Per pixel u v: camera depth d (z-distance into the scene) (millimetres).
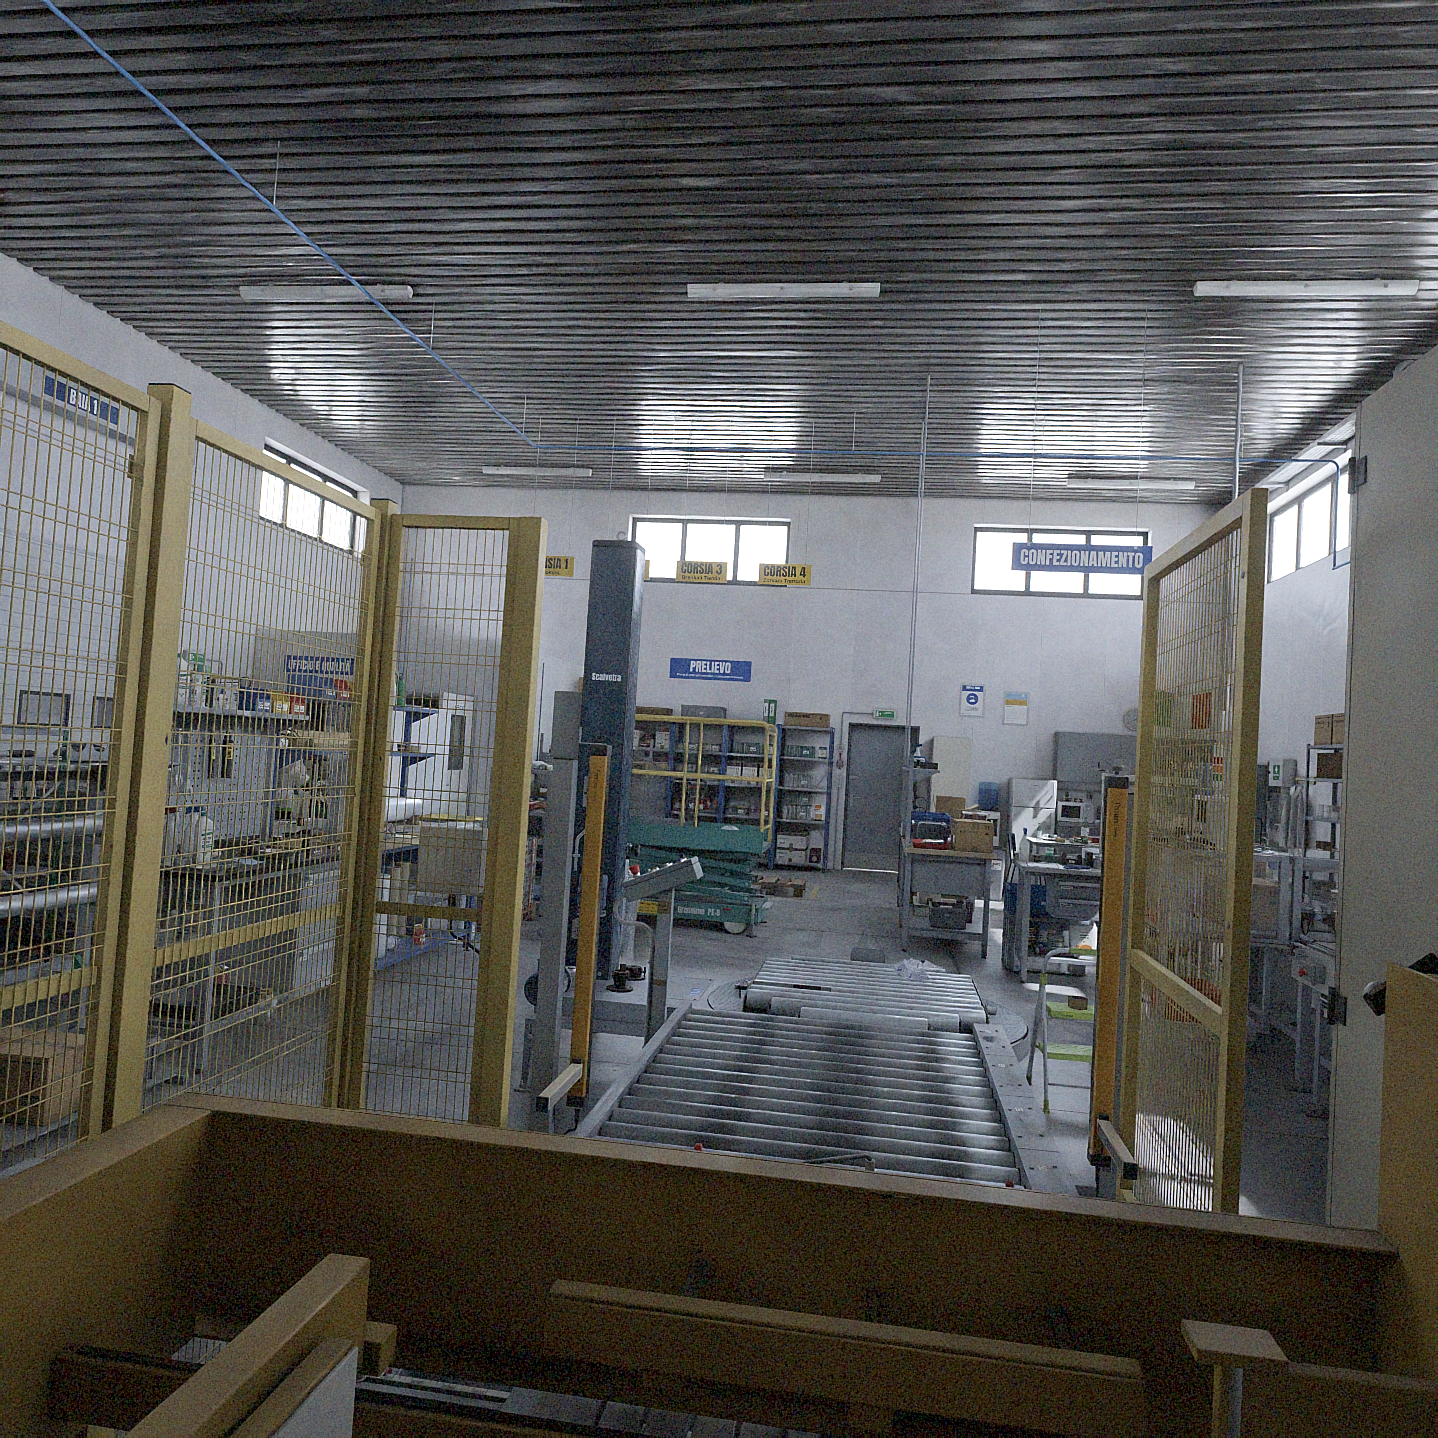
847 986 4877
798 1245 1430
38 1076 3834
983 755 14696
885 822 15104
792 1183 1435
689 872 3941
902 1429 1374
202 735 5348
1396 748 1537
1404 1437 1070
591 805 2797
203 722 5350
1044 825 13952
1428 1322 1202
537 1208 1485
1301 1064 5410
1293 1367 1097
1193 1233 1359
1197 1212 1355
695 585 15404
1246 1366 1078
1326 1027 5018
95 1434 1737
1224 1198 1779
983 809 14432
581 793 5297
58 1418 1226
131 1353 1236
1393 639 1565
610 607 5321
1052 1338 1378
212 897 4663
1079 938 7895
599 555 5342
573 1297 1212
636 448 11780
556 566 12213
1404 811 1504
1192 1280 1357
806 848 14643
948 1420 1392
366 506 2486
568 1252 1475
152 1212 1387
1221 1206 1779
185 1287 1464
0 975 4165
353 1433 1174
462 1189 1502
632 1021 4795
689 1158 1431
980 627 14785
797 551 15211
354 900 2530
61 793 6346
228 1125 1558
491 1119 2456
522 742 2488
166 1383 1208
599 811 2793
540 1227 1483
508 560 2529
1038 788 13986
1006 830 14592
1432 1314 1194
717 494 15422
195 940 1961
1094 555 8496
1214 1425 1108
